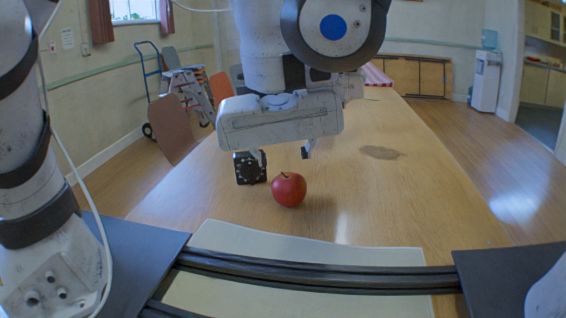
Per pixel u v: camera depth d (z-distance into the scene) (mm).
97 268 300
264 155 467
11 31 132
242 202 545
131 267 339
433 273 305
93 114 2416
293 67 336
